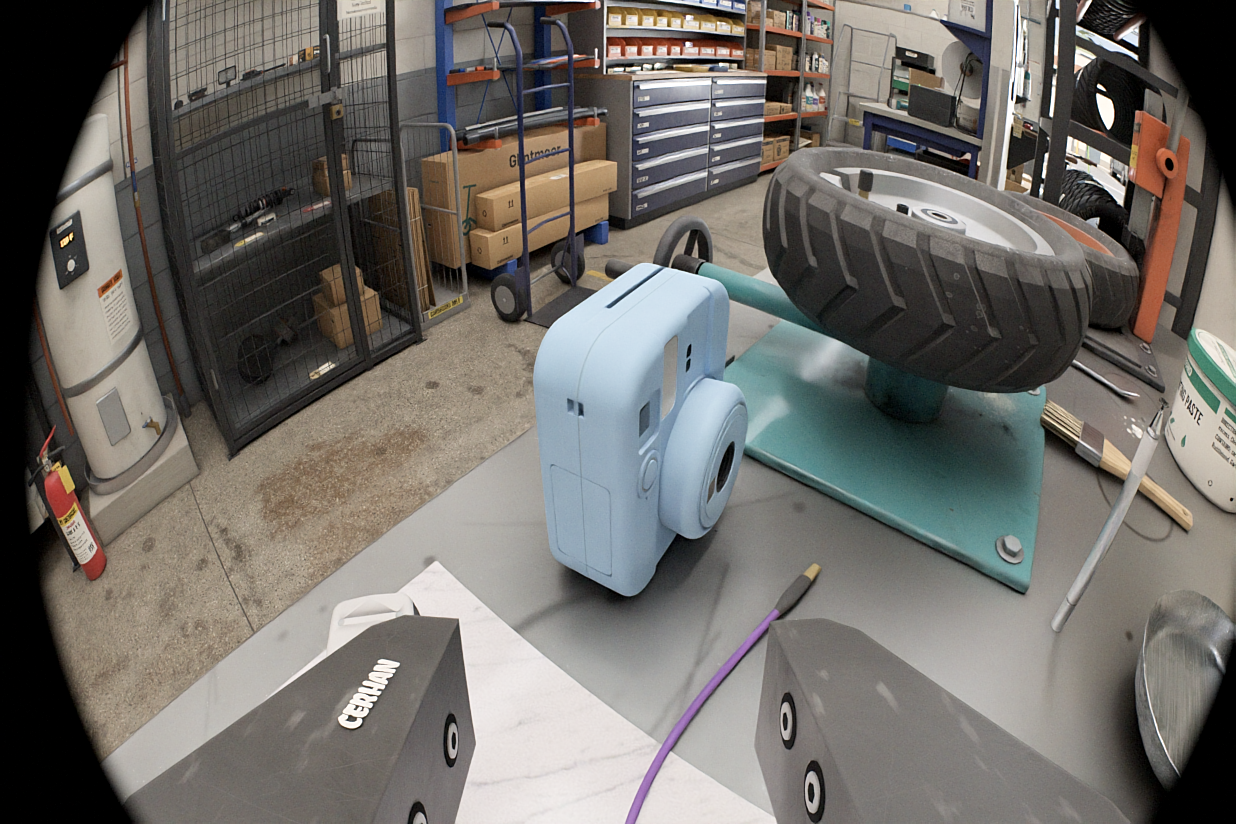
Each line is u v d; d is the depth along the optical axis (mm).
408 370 2235
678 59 4068
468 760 89
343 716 62
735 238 3492
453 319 2582
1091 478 351
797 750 73
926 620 267
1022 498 325
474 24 2591
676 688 244
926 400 379
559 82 3257
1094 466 362
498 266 2840
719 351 287
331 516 1583
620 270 486
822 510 333
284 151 2036
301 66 1502
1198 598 203
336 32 1958
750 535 318
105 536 1310
